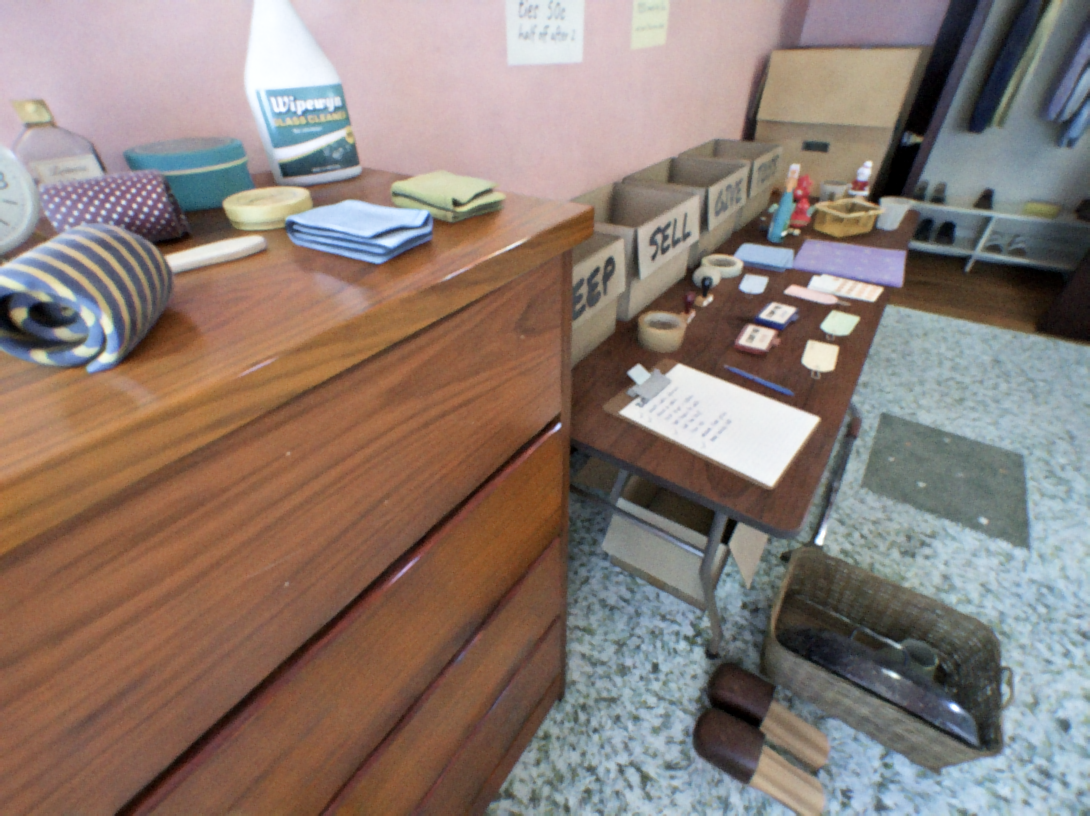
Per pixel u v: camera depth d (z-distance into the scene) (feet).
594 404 3.012
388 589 1.532
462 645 2.165
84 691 0.891
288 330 0.978
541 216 1.552
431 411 1.405
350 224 1.276
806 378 3.184
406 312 1.124
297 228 1.335
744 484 2.456
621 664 4.149
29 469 0.675
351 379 1.136
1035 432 6.373
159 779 1.148
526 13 3.191
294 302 1.082
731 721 3.521
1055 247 10.218
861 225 5.213
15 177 1.293
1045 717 3.758
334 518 1.243
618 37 4.093
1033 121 9.559
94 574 0.837
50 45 1.612
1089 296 7.727
